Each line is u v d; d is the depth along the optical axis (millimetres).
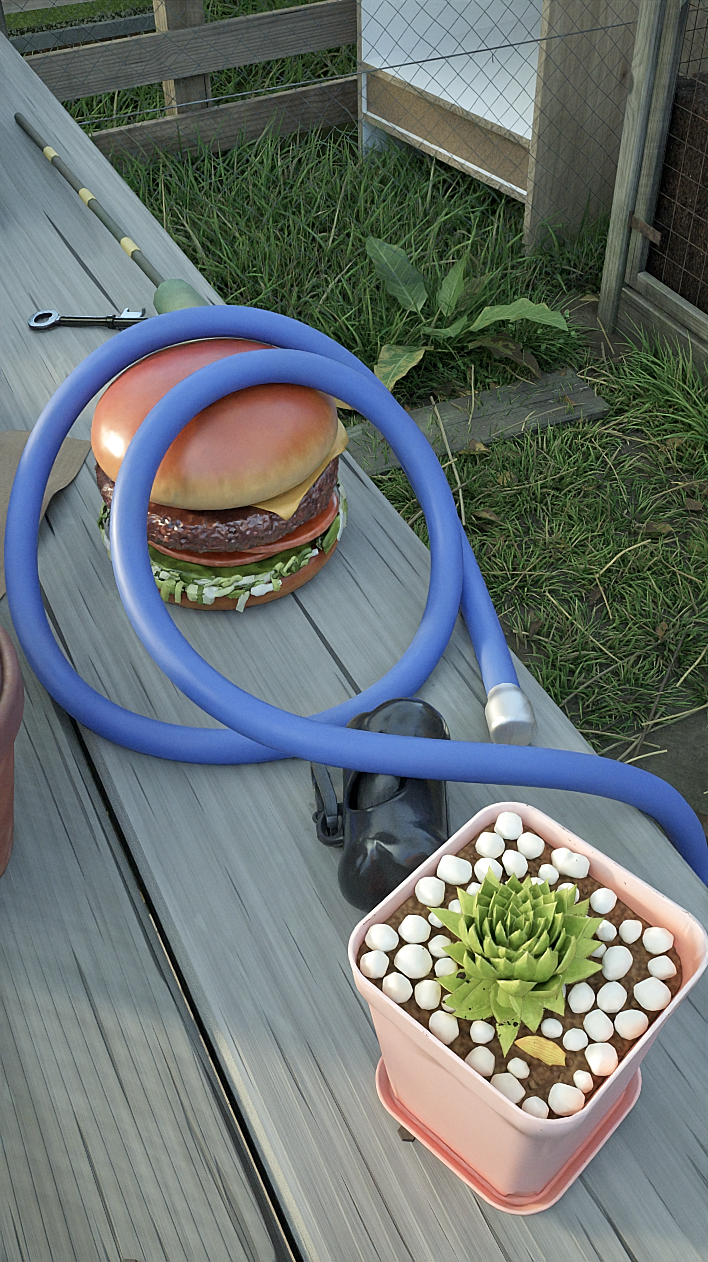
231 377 502
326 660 537
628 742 1573
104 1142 382
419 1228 362
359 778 455
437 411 2090
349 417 2110
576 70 2296
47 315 759
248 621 556
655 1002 331
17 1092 394
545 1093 319
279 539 547
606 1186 370
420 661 514
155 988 421
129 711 499
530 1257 356
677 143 2035
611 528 1863
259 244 2404
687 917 342
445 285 2236
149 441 483
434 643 520
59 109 1014
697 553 1834
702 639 1704
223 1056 405
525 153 2397
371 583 574
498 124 2410
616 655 1649
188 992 432
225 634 550
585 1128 351
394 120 2698
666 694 1617
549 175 2411
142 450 481
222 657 539
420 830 418
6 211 873
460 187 2666
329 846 451
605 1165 375
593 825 469
